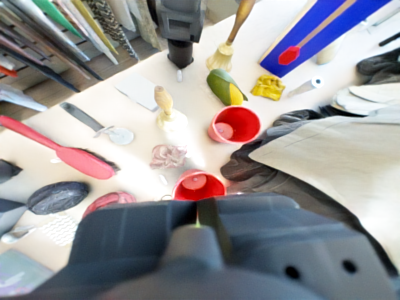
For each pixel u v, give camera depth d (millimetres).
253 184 234
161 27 190
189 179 277
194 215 75
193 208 76
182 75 290
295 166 158
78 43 868
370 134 127
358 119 153
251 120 233
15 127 193
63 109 230
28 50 744
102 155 254
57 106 242
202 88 298
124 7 543
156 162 266
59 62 888
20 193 228
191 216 67
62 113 244
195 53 297
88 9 743
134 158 265
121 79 265
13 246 224
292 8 354
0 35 437
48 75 650
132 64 1049
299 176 158
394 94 270
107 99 259
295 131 176
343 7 185
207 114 298
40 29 492
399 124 121
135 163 265
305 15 204
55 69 911
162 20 172
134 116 268
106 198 206
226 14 1035
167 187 276
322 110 357
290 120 293
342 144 134
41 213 181
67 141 244
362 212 134
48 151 238
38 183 233
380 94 281
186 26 180
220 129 293
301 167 154
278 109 336
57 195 189
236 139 259
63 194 196
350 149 127
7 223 208
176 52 245
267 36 336
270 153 177
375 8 170
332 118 168
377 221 134
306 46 244
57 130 241
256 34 330
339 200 143
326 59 334
